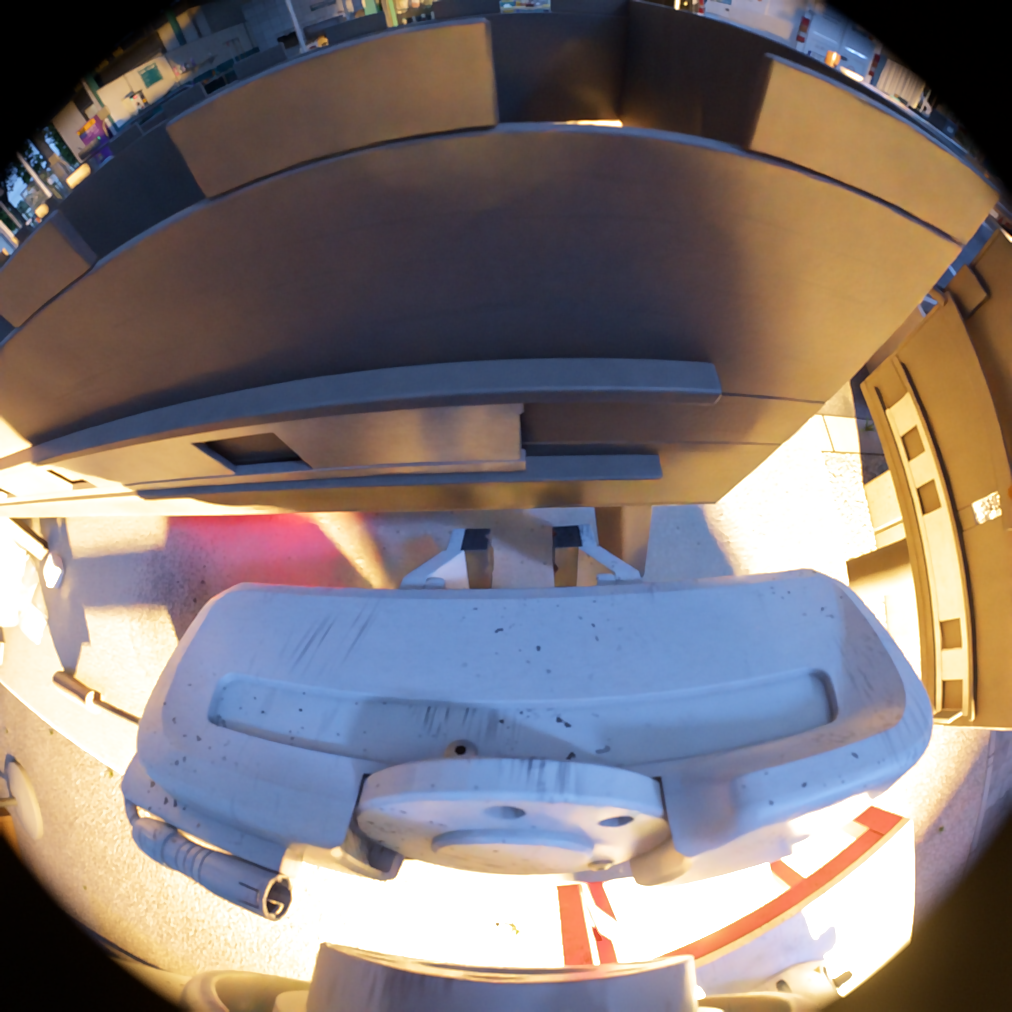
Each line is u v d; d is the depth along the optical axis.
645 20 0.099
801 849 0.056
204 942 0.624
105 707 0.211
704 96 0.089
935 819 0.584
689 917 0.467
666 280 0.054
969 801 0.553
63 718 0.226
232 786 0.055
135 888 0.678
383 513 0.276
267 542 0.275
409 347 0.071
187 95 0.126
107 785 0.845
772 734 0.061
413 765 0.054
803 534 0.247
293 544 0.273
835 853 0.658
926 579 0.255
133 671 0.245
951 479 0.227
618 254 0.050
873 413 0.340
